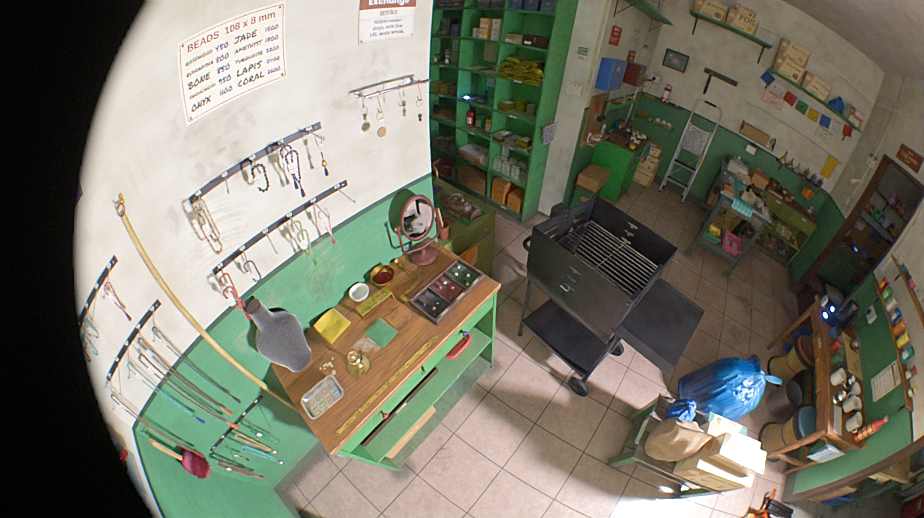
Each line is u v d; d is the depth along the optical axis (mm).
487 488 1225
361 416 706
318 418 648
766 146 2839
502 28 1785
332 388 732
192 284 369
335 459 1097
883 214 2021
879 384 881
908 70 713
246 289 564
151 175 174
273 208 582
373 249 1039
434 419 1397
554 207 1403
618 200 3309
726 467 910
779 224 3013
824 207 2616
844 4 824
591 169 2741
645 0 1469
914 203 1606
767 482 1259
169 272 284
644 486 1315
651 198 3641
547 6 1555
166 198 240
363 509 944
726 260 3001
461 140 2753
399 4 582
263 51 338
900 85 977
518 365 1813
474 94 2451
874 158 1607
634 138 2842
